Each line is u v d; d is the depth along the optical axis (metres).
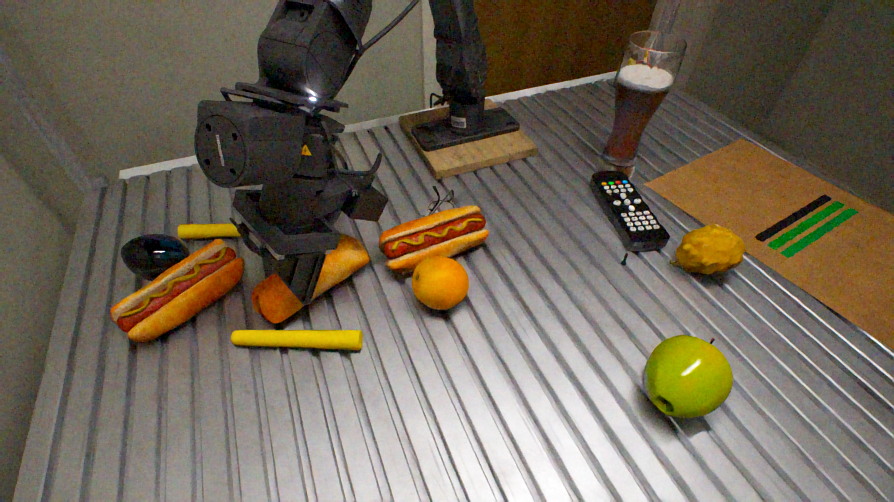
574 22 1.448
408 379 0.486
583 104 0.913
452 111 0.762
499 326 0.534
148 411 0.461
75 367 0.496
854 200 0.697
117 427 0.449
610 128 0.848
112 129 1.014
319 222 0.490
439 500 0.403
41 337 0.664
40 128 0.632
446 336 0.525
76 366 0.497
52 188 0.809
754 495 0.406
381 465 0.436
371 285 0.579
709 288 0.576
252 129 0.343
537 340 0.521
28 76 0.837
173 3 0.901
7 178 0.691
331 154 0.435
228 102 0.372
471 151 0.761
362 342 0.519
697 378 0.412
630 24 1.534
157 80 0.982
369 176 0.509
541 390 0.477
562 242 0.634
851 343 0.518
